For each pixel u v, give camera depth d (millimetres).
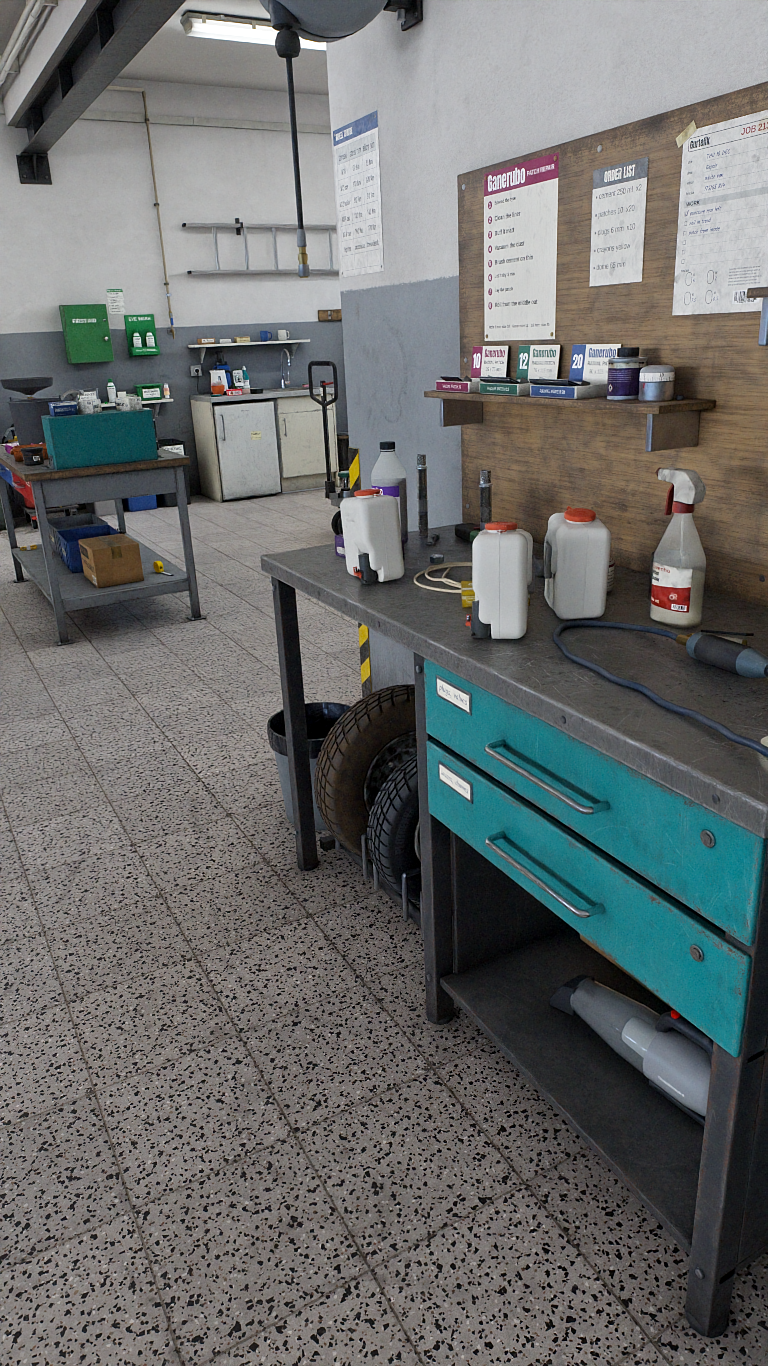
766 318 1378
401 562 1898
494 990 1830
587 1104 1553
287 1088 1769
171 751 3248
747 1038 1109
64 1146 1664
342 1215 1509
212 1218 1514
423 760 1707
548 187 1900
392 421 2741
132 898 2398
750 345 1551
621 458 1880
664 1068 1523
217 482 8116
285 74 7397
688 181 1590
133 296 7819
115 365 7912
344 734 2269
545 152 1887
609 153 1736
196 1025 1943
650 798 1152
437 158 2267
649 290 1721
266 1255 1449
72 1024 1962
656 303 1712
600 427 1915
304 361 8726
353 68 2520
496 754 1382
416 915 2180
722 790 1023
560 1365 1277
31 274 7397
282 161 8086
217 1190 1564
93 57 5140
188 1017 1967
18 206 7214
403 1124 1677
